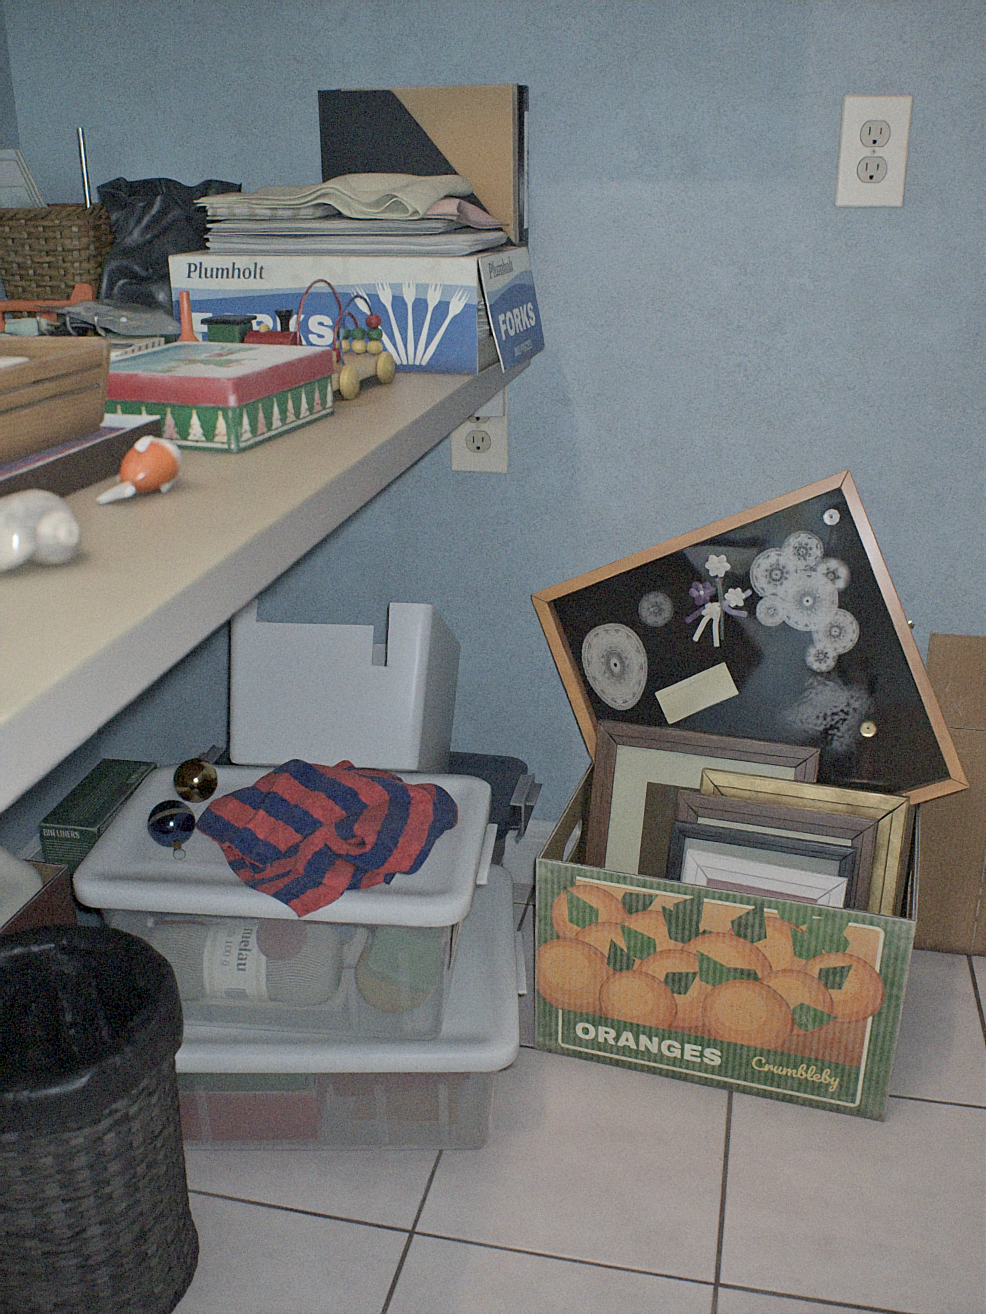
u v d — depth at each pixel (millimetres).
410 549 1730
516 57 1462
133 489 822
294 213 1308
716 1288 1198
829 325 1496
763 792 1519
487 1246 1250
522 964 1450
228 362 1025
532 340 1403
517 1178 1332
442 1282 1207
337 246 1298
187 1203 1204
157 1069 1066
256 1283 1207
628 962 1431
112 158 1617
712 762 1565
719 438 1577
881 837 1478
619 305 1544
